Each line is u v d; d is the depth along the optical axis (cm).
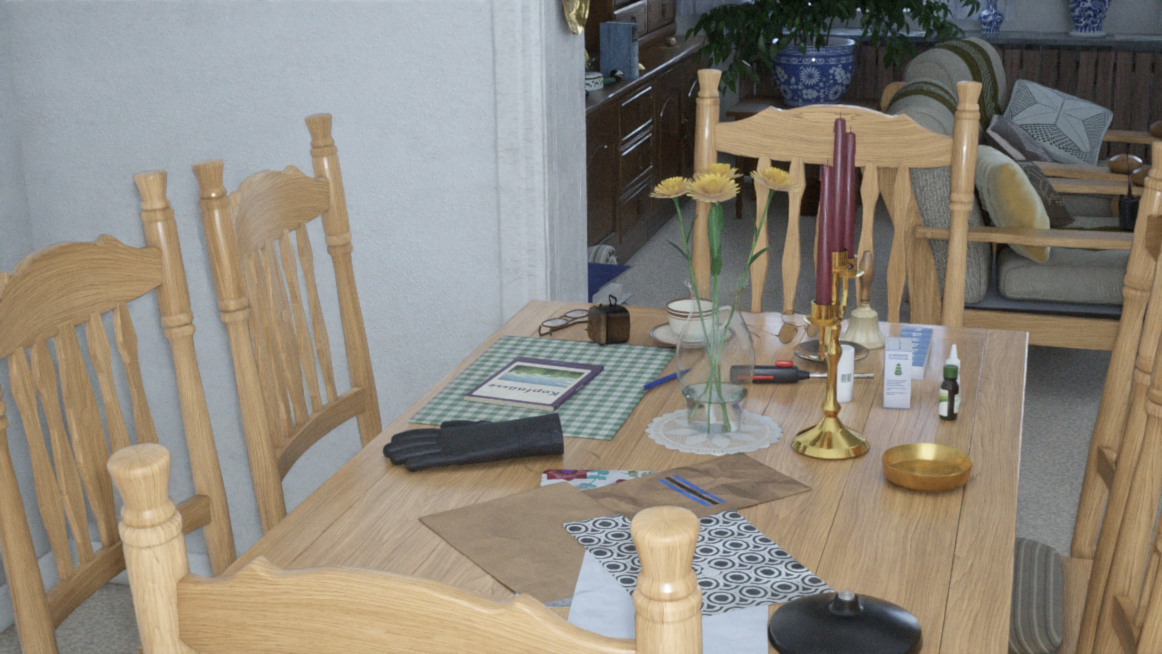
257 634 122.1
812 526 200.4
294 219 270.7
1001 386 250.2
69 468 216.1
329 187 278.2
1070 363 500.4
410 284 320.6
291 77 314.9
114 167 331.3
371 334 326.1
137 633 336.7
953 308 310.5
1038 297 451.4
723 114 762.8
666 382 254.2
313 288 275.3
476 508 206.8
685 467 219.1
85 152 332.2
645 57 667.1
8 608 339.6
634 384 252.5
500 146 305.5
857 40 708.0
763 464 220.1
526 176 306.2
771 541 195.7
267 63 315.4
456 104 307.2
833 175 214.9
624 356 266.3
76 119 330.6
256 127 320.0
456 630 115.4
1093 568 219.3
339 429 334.5
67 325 217.5
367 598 116.7
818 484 213.4
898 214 315.3
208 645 125.6
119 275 225.9
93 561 219.2
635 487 212.6
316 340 276.9
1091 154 564.2
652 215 654.0
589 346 271.7
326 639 119.1
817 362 262.8
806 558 191.5
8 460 199.8
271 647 121.8
